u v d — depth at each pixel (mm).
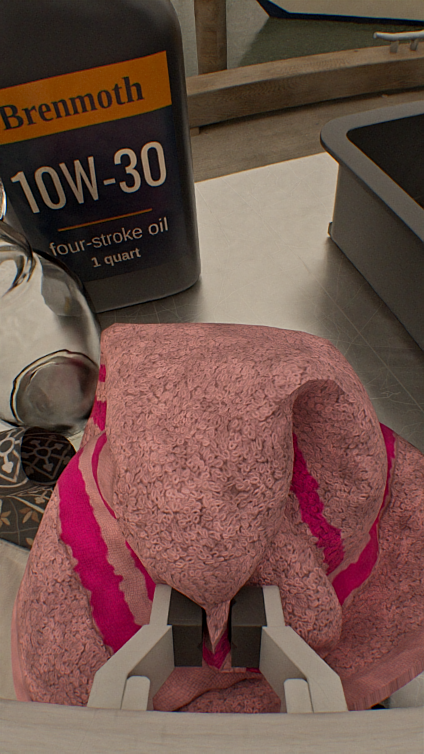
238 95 1724
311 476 139
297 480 141
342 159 220
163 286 264
